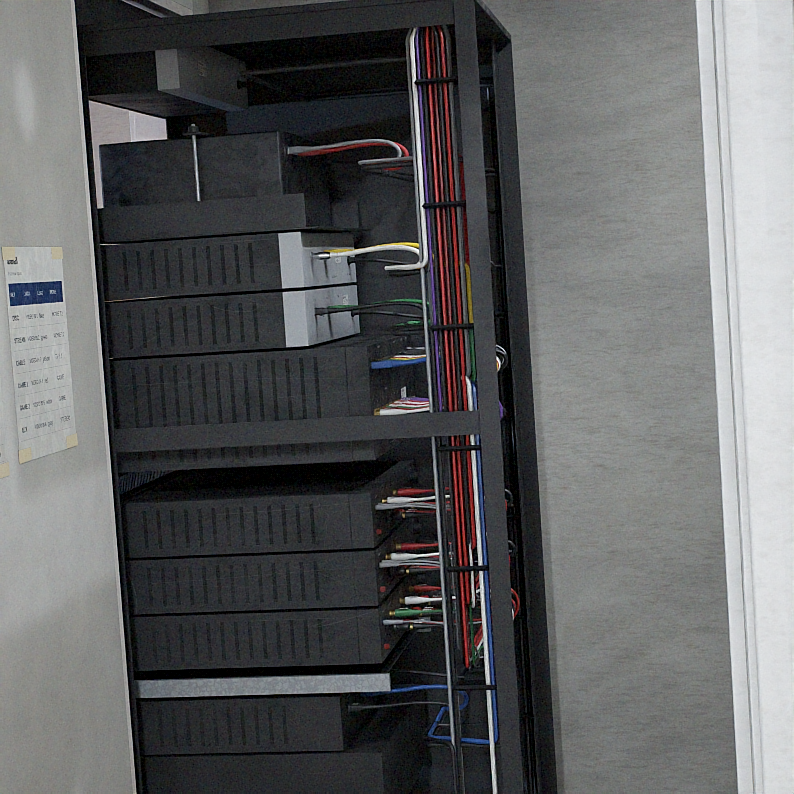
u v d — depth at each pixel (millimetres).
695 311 3272
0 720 2203
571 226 3295
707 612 3313
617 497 3322
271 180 2736
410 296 3182
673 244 3268
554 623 3360
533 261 3311
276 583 2749
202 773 2788
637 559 3325
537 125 3290
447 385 2629
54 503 2427
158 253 2737
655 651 3334
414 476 3081
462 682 2687
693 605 3316
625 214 3278
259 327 2721
